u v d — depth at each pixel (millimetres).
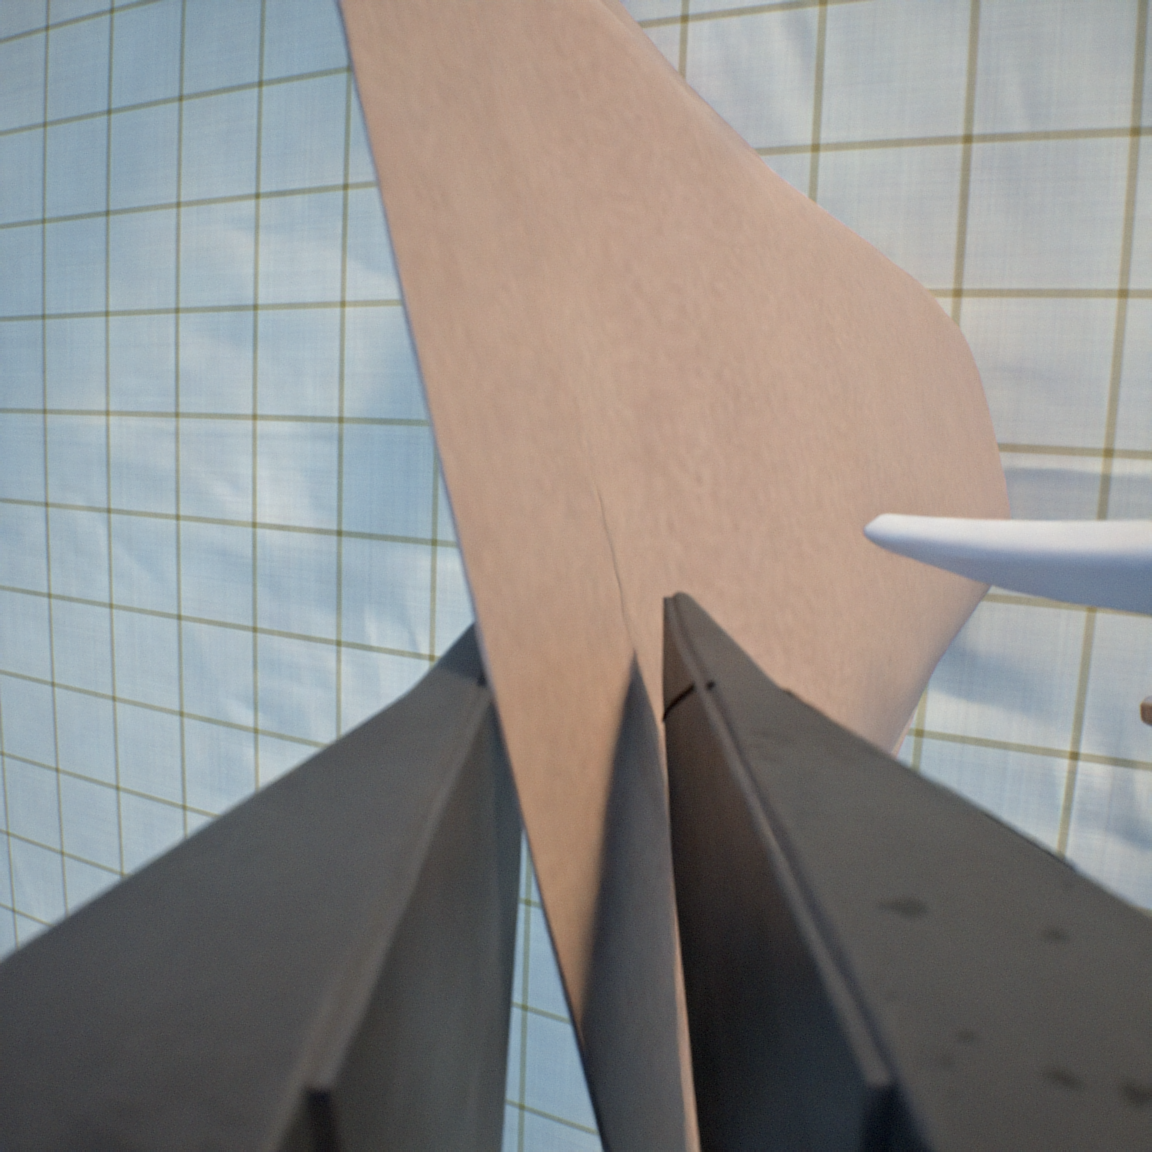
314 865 54
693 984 86
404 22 90
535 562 92
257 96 393
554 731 89
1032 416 287
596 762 95
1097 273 276
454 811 65
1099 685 287
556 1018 380
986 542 100
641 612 115
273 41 387
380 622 395
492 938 80
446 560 378
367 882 53
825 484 156
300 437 402
